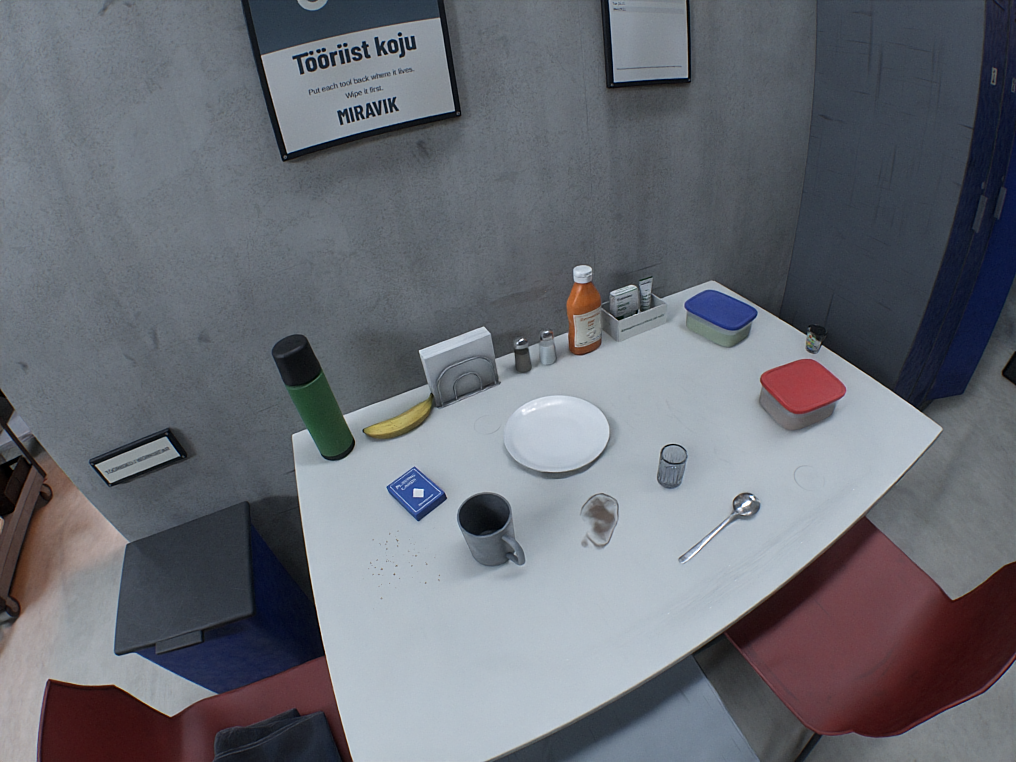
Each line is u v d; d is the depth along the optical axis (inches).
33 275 22.35
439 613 24.65
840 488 26.95
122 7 17.33
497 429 36.17
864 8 31.39
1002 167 35.50
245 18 21.14
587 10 29.60
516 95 31.48
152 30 19.13
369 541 29.06
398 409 39.43
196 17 20.03
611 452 32.86
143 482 34.06
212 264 28.66
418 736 19.06
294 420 37.97
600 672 20.92
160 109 22.00
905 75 31.35
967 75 25.28
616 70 32.72
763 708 37.59
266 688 29.48
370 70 26.17
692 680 27.51
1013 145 34.91
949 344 53.98
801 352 38.69
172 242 26.59
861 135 39.31
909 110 32.80
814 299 54.24
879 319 45.73
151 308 27.98
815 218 49.65
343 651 23.01
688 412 34.92
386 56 26.07
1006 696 27.06
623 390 37.92
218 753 23.71
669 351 41.25
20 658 42.38
